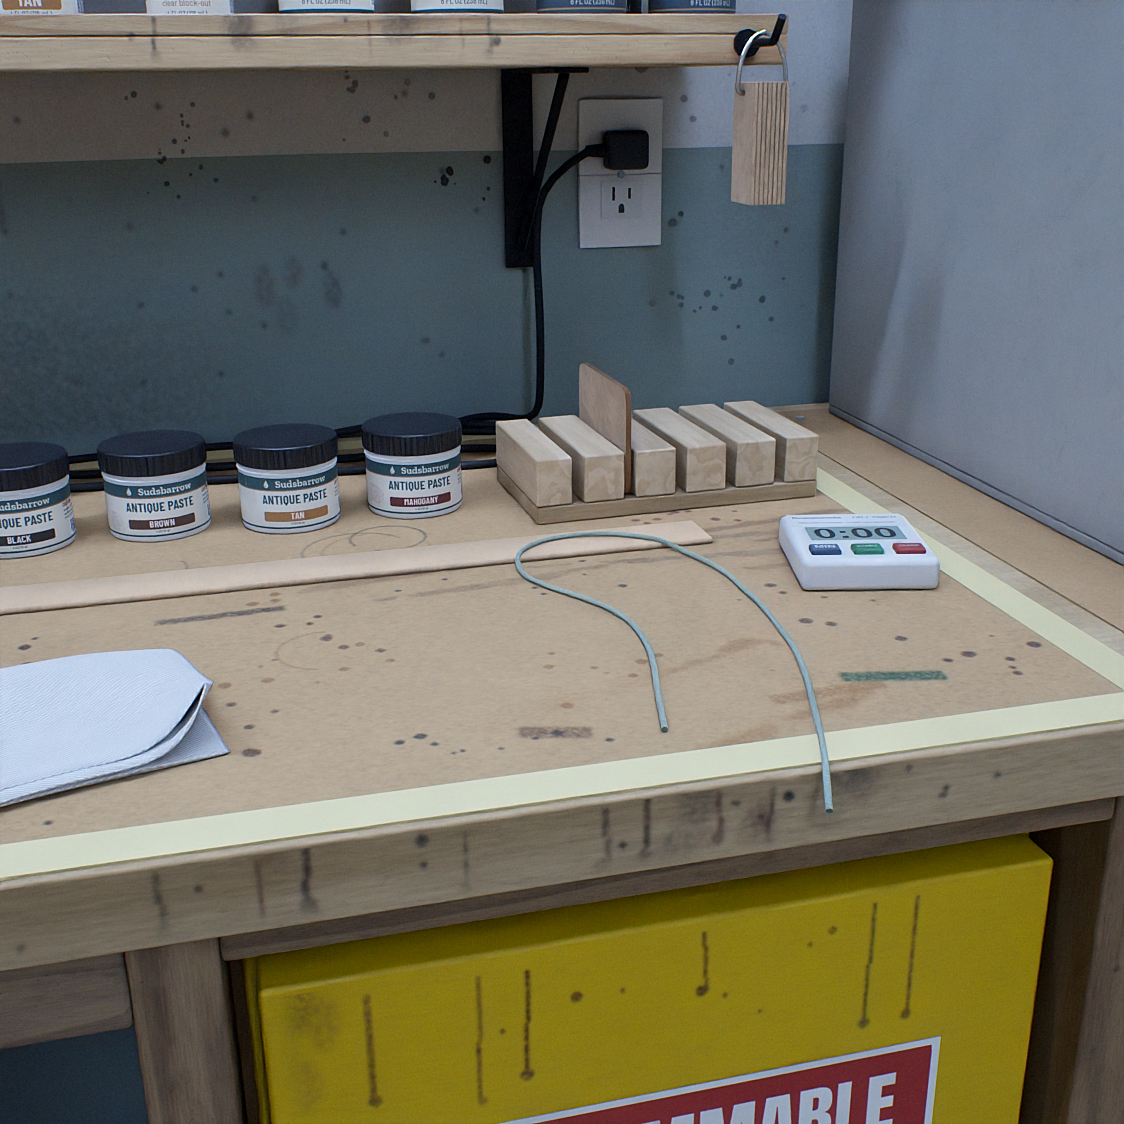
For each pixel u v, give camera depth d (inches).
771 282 45.08
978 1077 28.51
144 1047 22.25
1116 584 29.87
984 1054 28.33
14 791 21.25
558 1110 25.90
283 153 39.84
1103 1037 27.99
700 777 21.85
